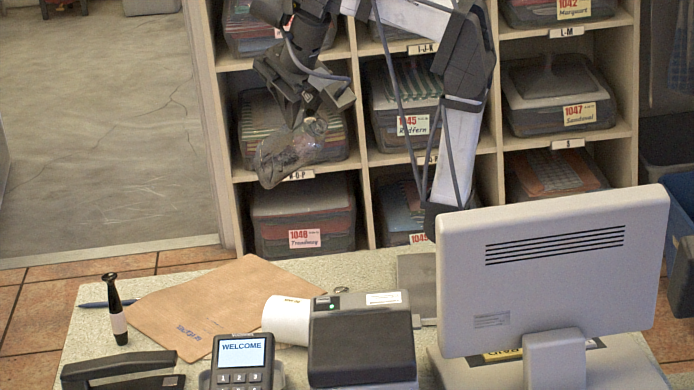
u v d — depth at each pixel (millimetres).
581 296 1600
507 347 1641
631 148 3613
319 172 3564
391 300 1716
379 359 1585
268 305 1870
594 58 3935
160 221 4390
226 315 1982
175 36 6366
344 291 2018
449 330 1604
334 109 1877
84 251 4223
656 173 3673
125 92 5659
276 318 1856
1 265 4187
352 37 3393
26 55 6297
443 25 1773
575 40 3920
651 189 1530
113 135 5187
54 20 6828
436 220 1515
